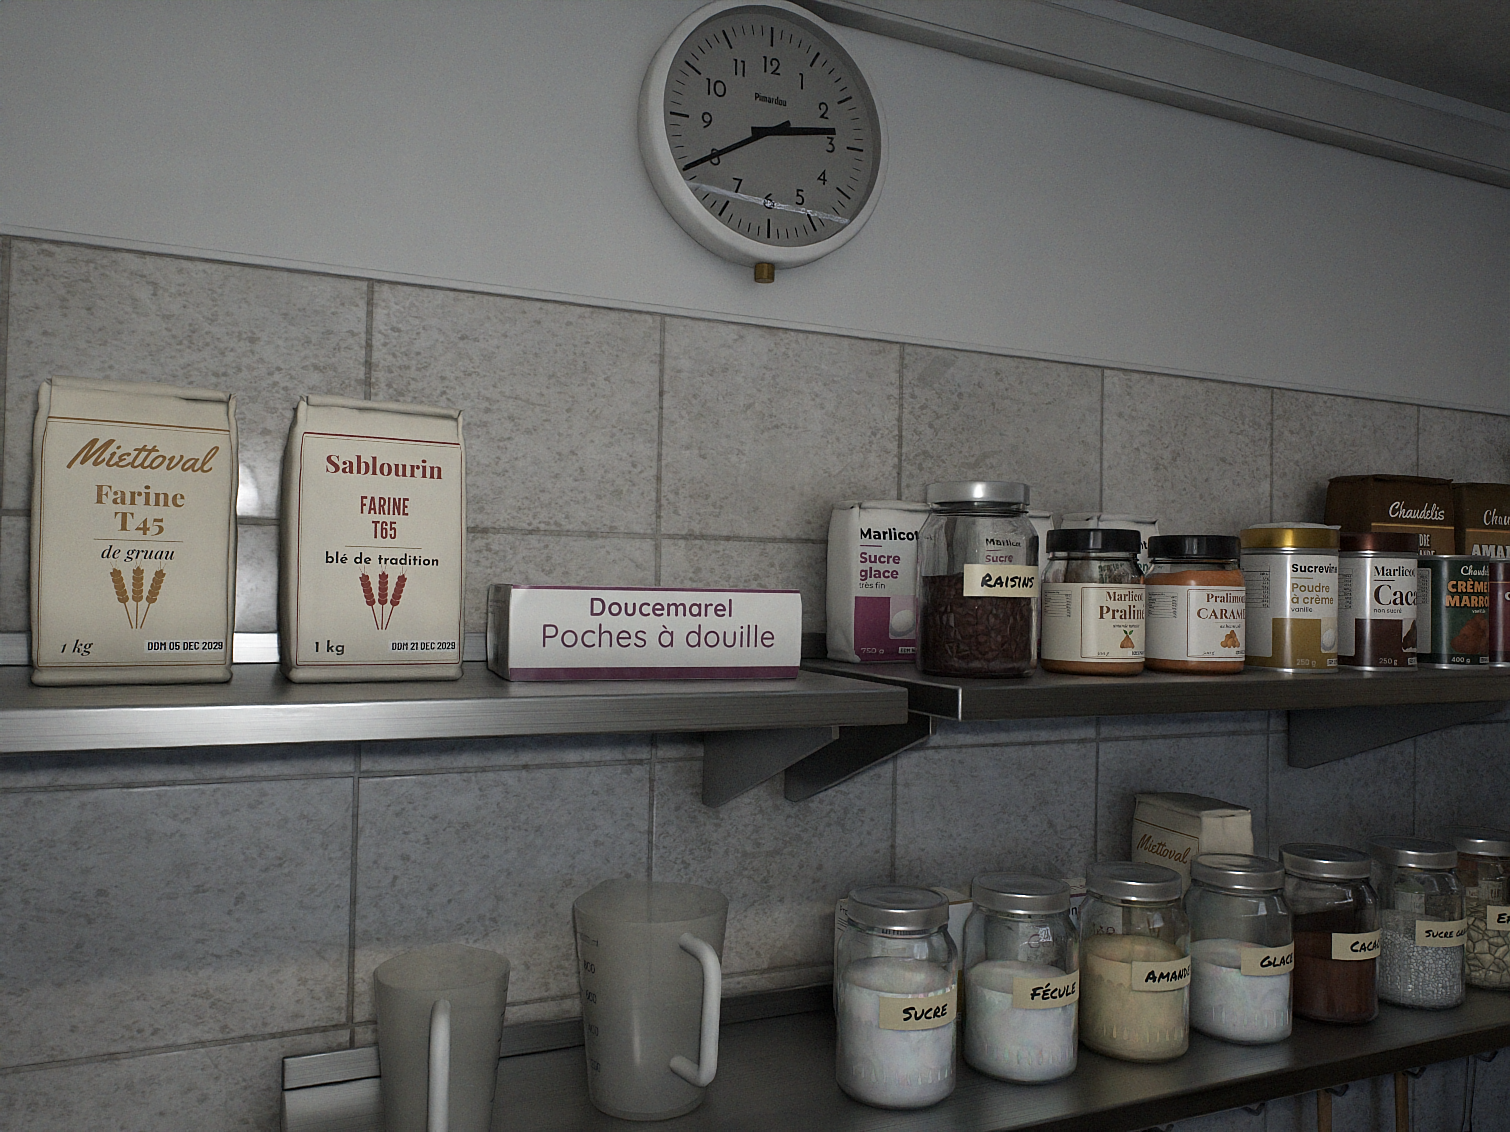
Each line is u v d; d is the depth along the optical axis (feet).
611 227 3.372
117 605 2.289
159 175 2.893
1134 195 4.177
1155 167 4.218
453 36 3.193
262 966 2.952
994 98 3.930
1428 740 4.764
